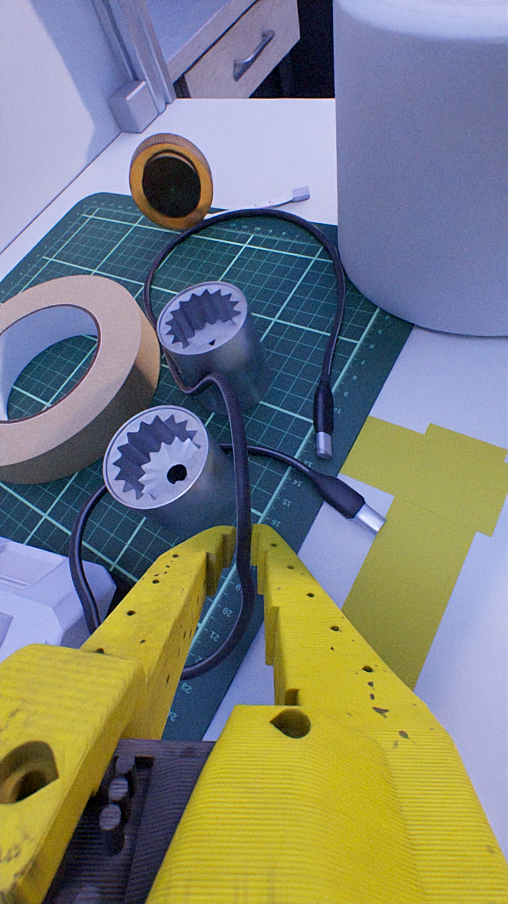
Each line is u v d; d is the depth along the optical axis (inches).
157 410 5.66
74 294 8.90
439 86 4.39
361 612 5.64
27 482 7.86
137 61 13.10
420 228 5.85
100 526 7.15
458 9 4.13
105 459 5.43
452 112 4.49
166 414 5.59
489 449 6.24
